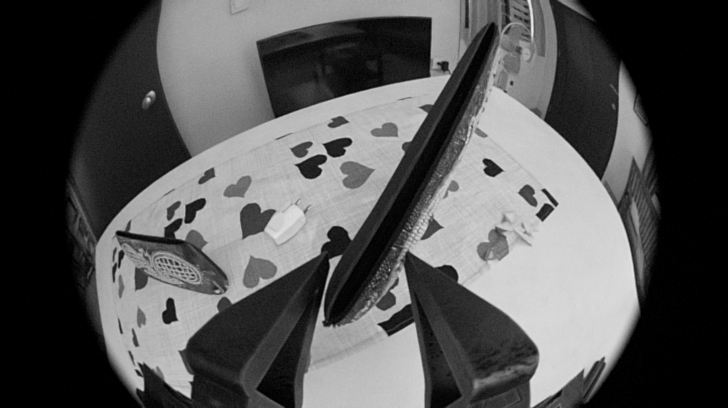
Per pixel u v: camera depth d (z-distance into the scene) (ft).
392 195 0.315
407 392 0.629
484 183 1.166
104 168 1.514
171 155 2.472
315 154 1.360
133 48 0.668
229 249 0.999
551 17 2.986
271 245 1.012
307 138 1.464
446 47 3.922
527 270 0.860
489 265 0.889
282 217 0.954
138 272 0.889
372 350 0.739
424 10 3.123
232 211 1.135
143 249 0.629
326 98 3.000
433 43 3.760
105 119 1.023
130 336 0.566
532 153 1.325
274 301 0.226
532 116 1.639
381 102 1.707
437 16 3.289
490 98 1.783
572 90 4.780
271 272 0.931
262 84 3.108
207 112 2.927
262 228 1.068
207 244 1.021
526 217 1.022
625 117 1.796
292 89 2.688
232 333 0.166
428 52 3.061
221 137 3.351
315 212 1.108
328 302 0.299
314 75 2.682
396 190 0.316
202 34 1.956
